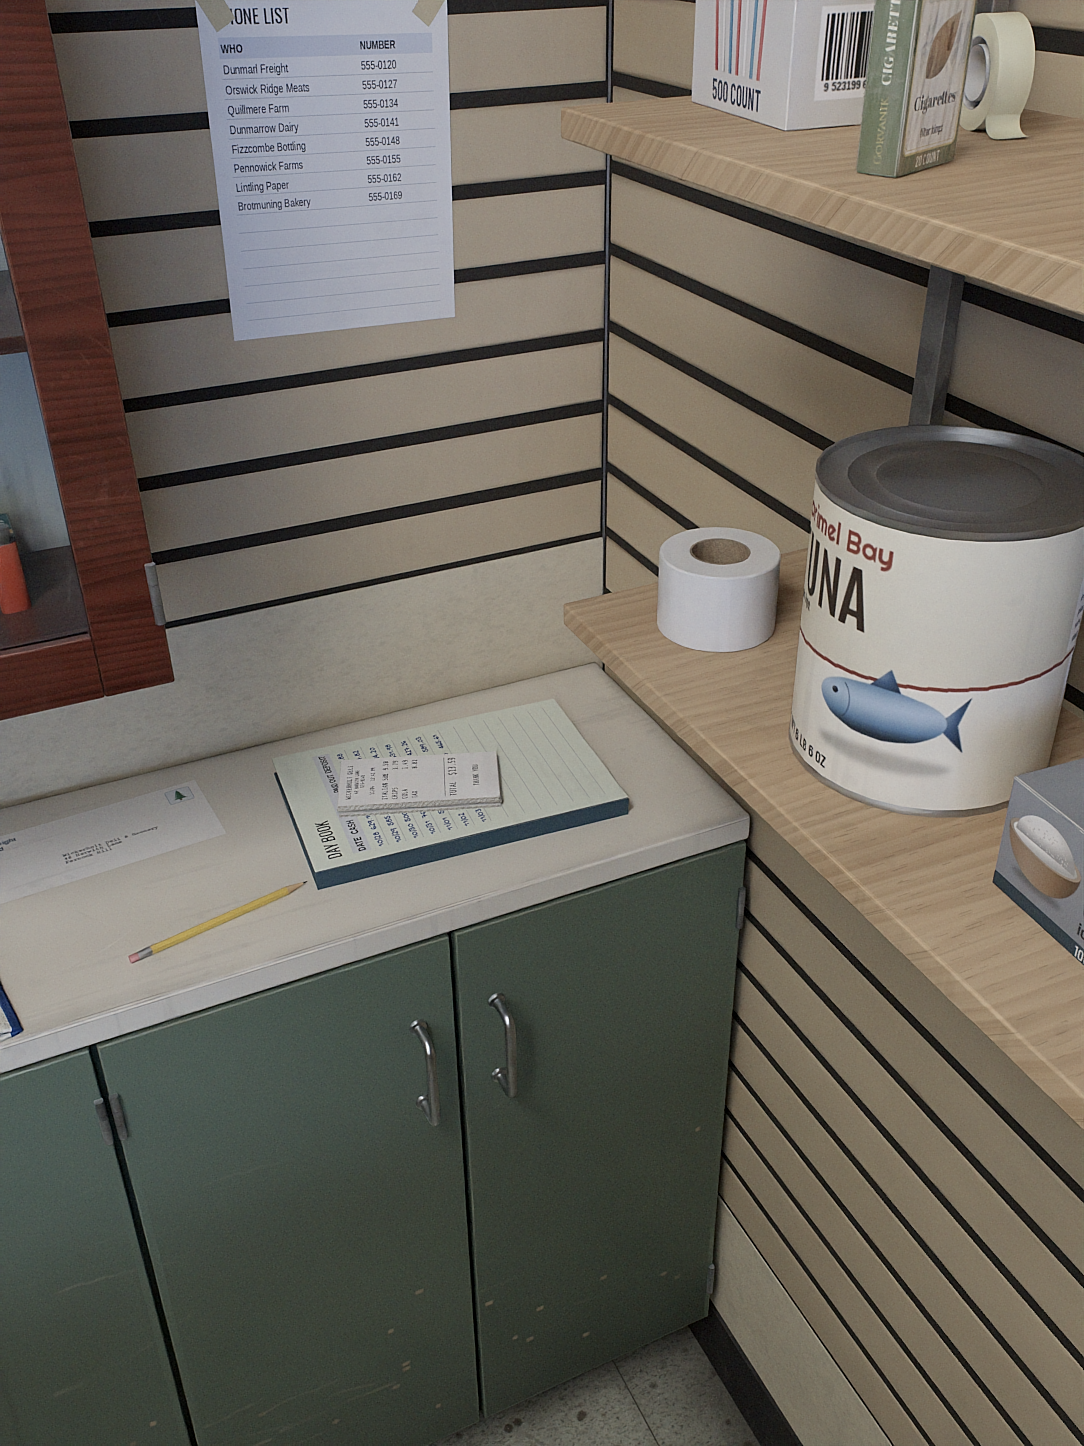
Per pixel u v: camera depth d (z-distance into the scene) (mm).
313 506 1345
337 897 1219
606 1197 1520
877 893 720
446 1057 1298
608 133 782
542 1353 1615
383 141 1204
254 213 1187
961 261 547
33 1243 1186
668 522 1363
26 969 1145
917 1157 1219
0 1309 1207
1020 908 708
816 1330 1496
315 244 1222
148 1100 1164
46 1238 1190
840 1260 1407
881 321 990
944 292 888
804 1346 1535
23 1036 1080
